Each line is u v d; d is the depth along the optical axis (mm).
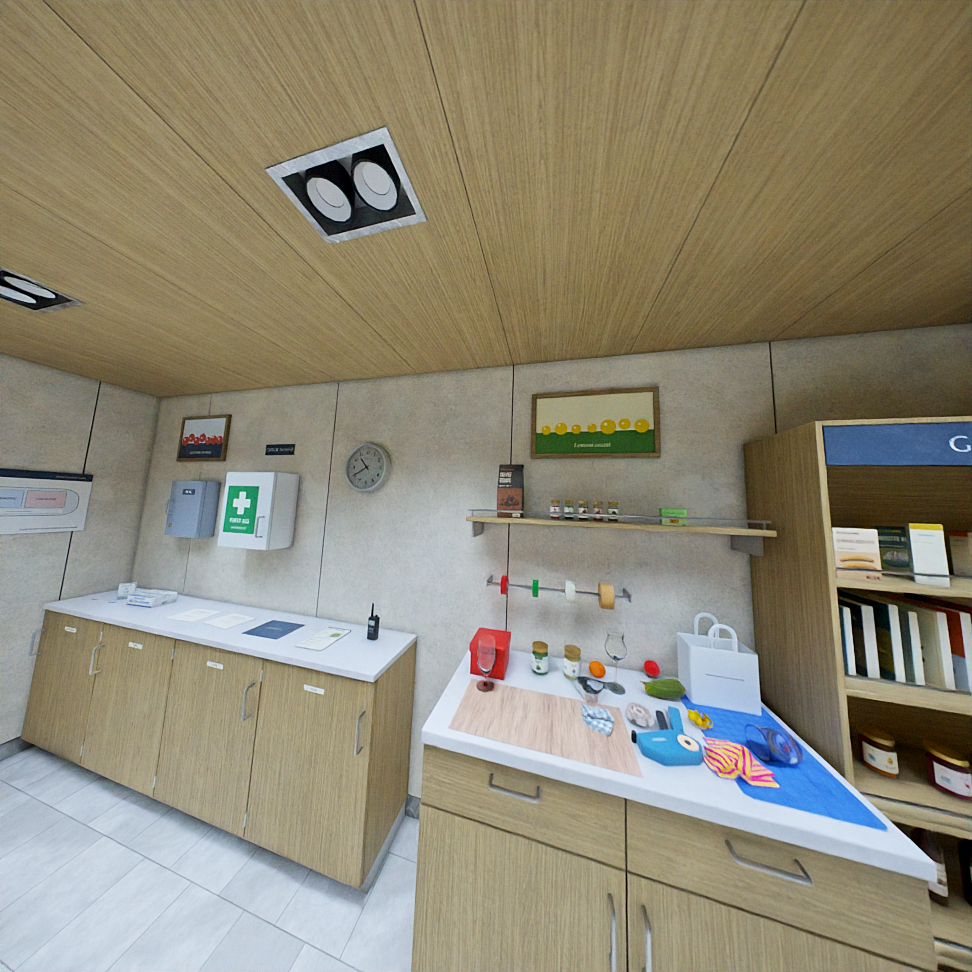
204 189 684
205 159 623
